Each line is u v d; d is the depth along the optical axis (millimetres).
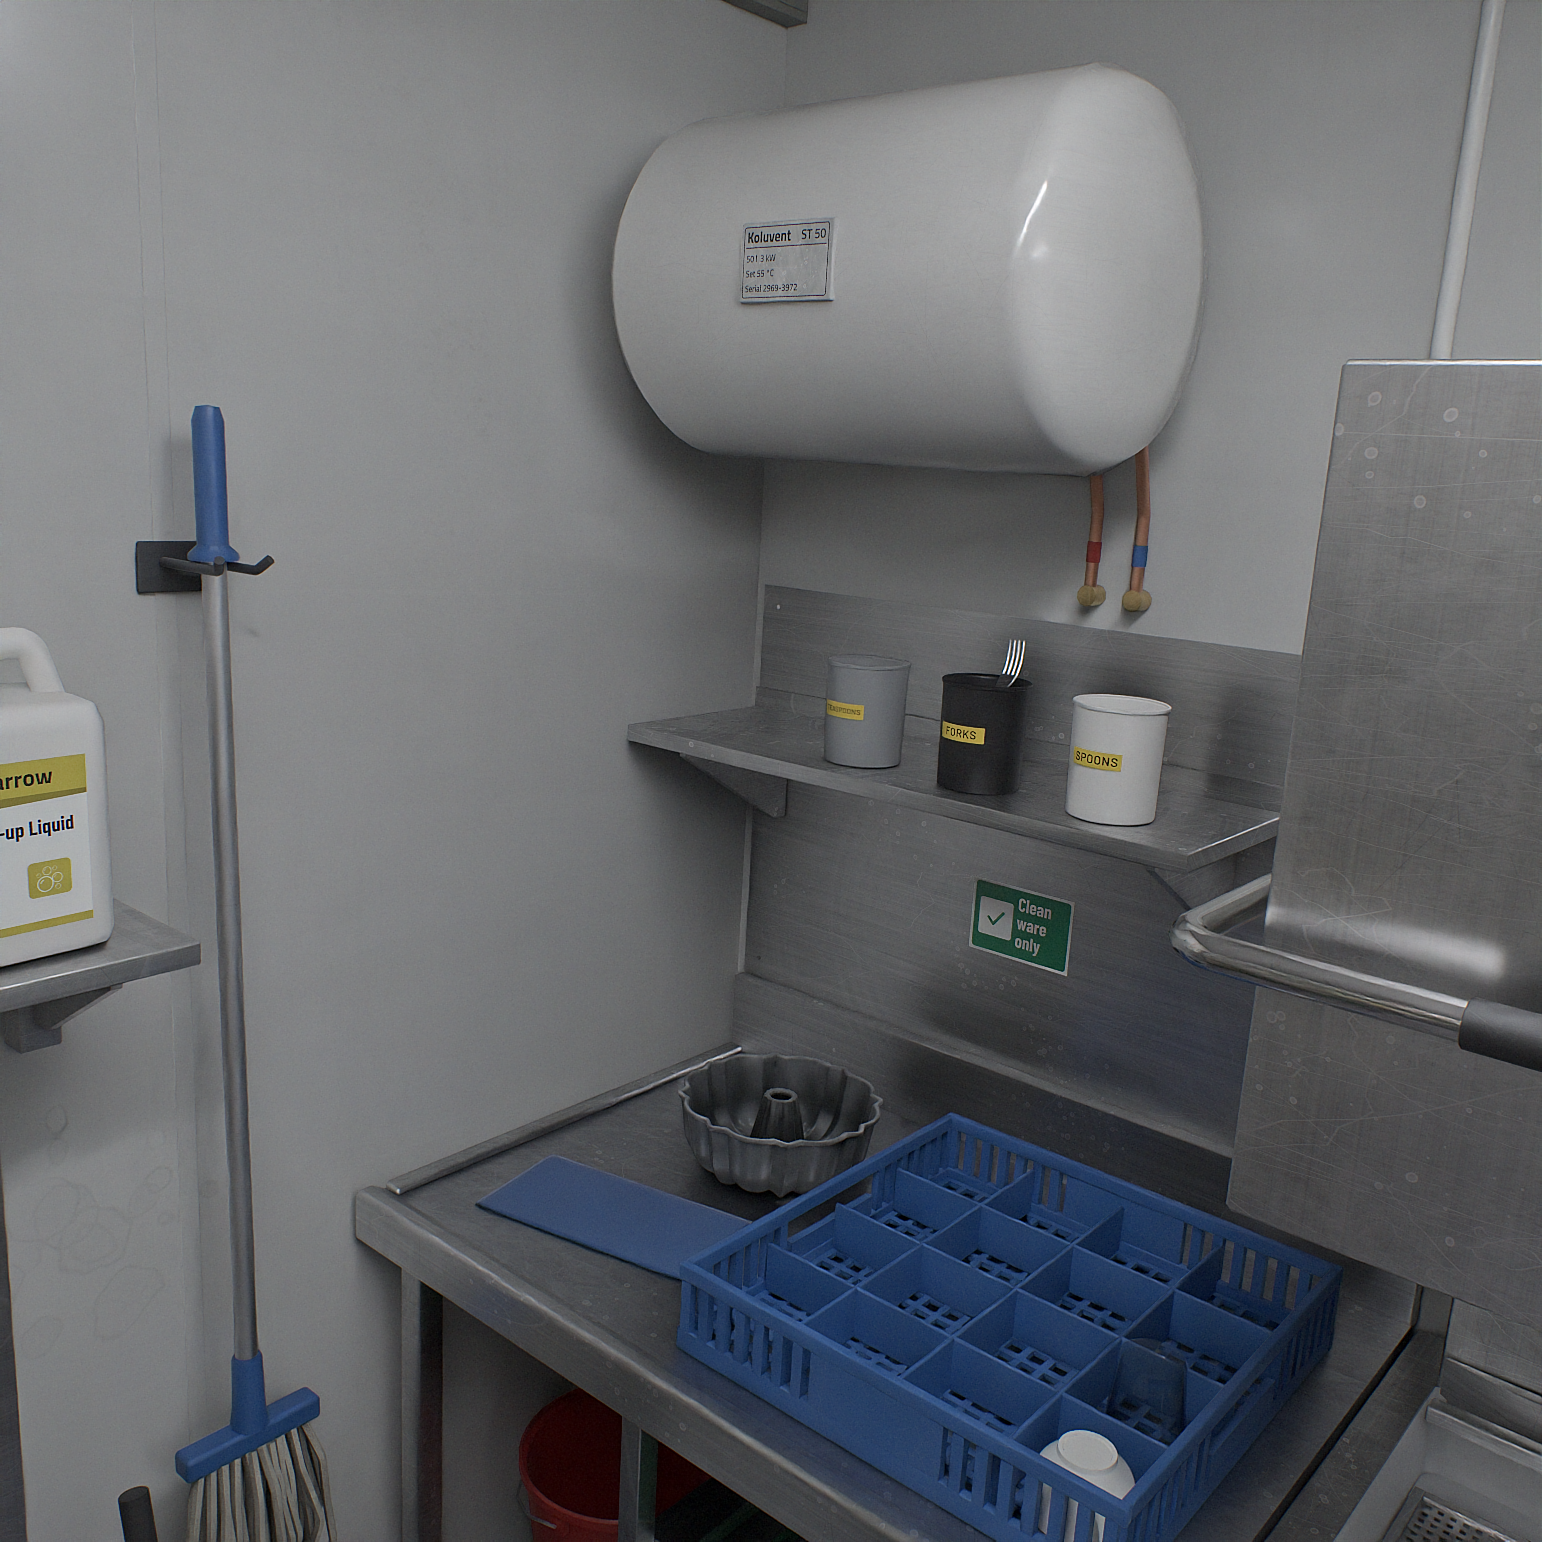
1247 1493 1304
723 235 1520
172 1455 1604
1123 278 1389
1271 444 1578
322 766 1587
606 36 1698
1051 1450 1246
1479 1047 797
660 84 1775
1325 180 1505
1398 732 865
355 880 1649
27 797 1143
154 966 1220
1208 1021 1716
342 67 1453
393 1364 1831
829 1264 1612
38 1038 1358
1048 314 1326
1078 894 1809
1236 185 1565
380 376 1552
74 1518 1526
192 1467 1505
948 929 1948
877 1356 1450
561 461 1766
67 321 1296
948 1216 1678
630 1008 2051
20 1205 1416
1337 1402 1441
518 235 1655
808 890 2103
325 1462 1622
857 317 1429
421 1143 1798
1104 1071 1818
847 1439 1325
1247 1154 966
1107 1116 1797
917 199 1365
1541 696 812
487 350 1652
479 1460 1986
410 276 1557
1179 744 1693
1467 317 1434
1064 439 1413
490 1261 1584
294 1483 1589
